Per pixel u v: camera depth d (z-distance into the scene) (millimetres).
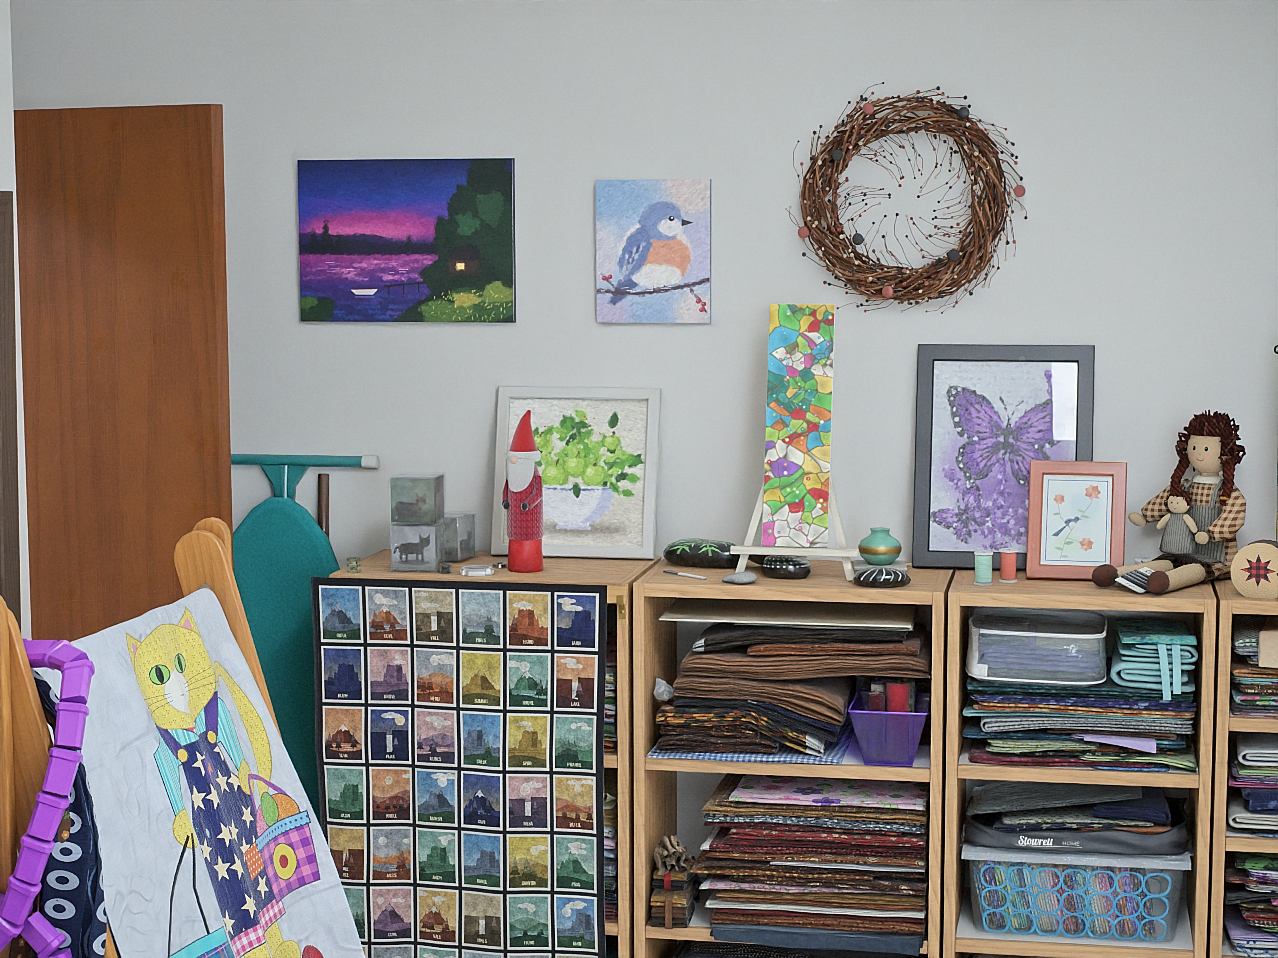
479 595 3936
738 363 4178
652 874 4036
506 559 4185
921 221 4085
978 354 4068
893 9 4051
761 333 4164
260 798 3239
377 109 4253
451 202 4227
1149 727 3784
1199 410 4031
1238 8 3938
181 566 3294
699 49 4125
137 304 4073
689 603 4078
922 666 3841
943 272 4024
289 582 4311
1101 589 3826
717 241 4160
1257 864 3779
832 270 4079
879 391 4135
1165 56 3971
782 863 3911
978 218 4019
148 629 3042
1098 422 4067
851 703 3905
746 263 4154
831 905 3901
